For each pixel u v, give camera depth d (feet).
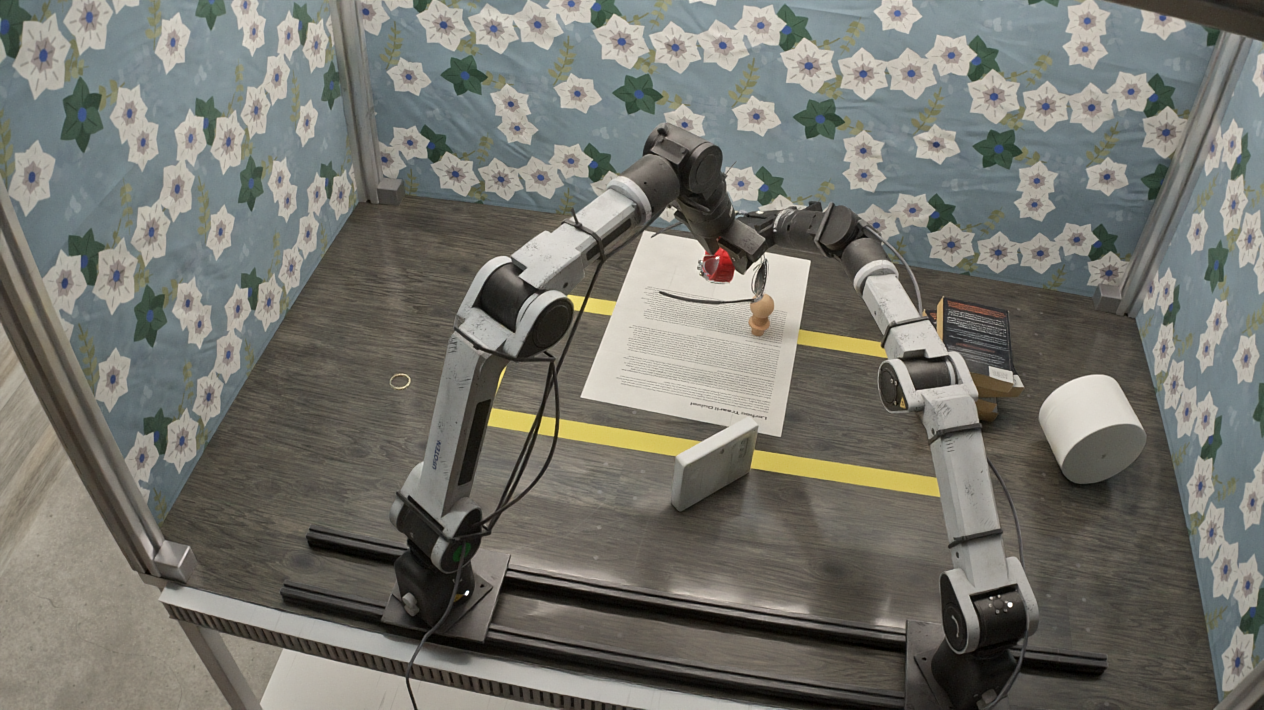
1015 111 4.809
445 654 3.798
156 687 6.093
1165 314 4.967
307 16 4.718
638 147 5.407
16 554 6.730
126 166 3.477
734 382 4.899
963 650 3.342
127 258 3.598
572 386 4.839
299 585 3.893
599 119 5.323
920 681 3.676
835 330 5.202
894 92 4.882
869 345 5.131
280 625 3.840
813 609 3.999
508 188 5.760
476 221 5.749
